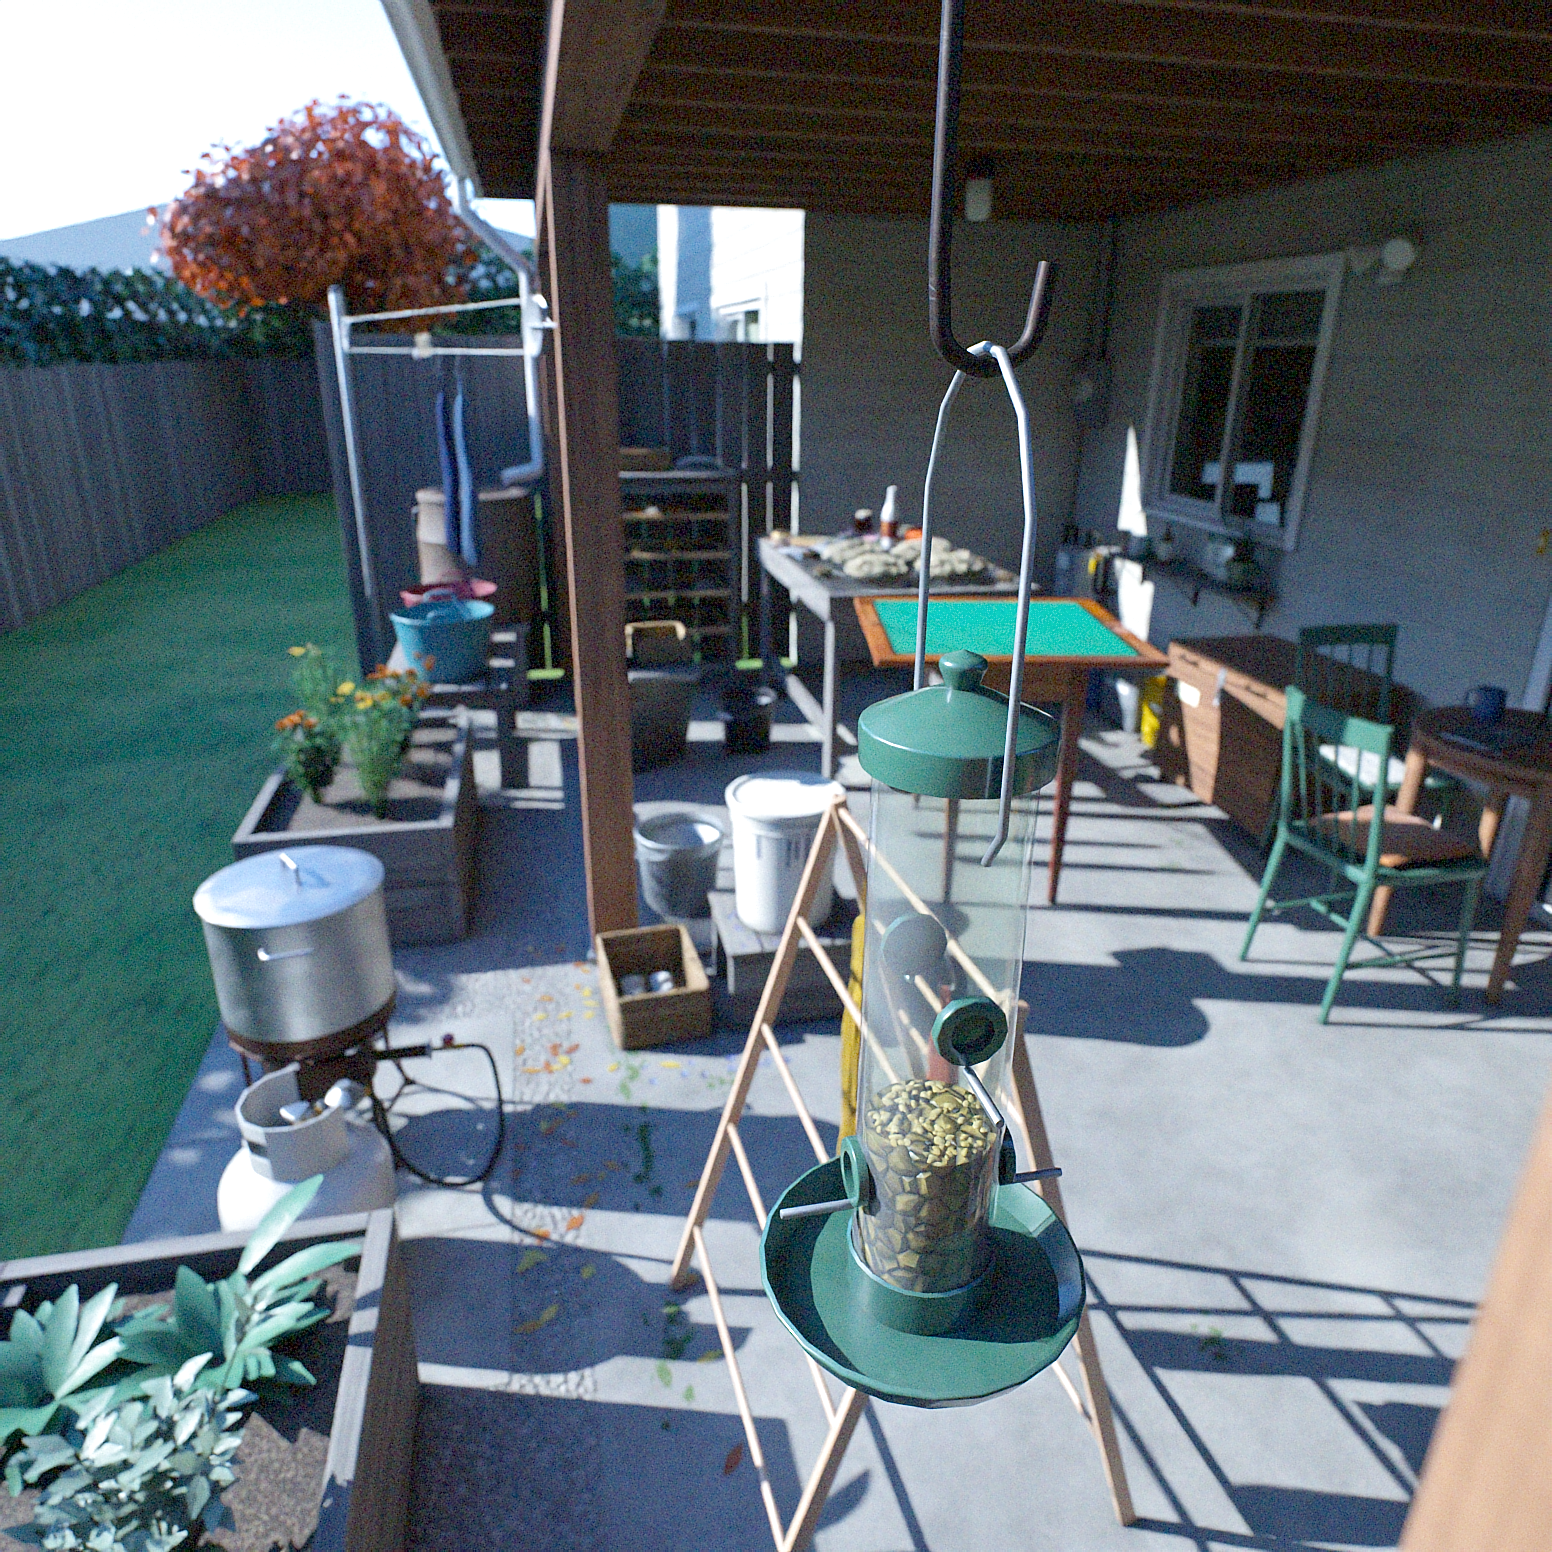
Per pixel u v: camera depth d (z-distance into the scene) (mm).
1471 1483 101
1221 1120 2649
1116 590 6085
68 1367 1544
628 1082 2766
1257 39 2641
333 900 2257
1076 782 4737
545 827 4238
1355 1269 2217
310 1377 1532
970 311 5957
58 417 8062
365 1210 1993
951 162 334
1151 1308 2123
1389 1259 2242
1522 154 3438
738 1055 2877
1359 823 3071
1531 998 3165
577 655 2960
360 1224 1777
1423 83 3168
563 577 5783
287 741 3426
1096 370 5962
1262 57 2659
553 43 1804
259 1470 1437
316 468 13900
